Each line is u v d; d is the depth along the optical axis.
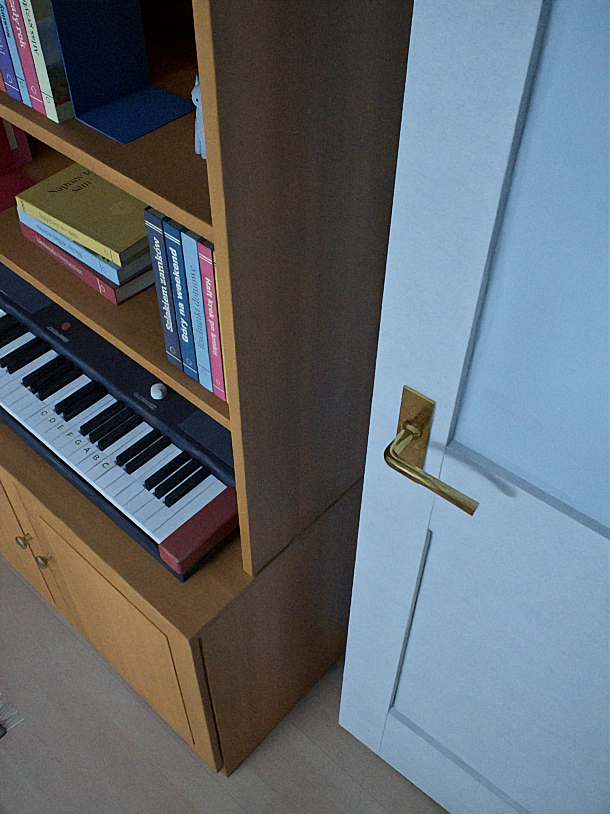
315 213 0.847
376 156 0.879
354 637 1.405
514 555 0.964
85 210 1.133
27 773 1.658
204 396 1.002
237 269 0.795
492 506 0.936
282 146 0.750
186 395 1.020
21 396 1.382
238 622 1.266
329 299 0.961
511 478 0.894
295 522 1.232
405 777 1.656
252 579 1.215
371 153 0.869
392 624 1.280
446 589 1.138
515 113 0.627
